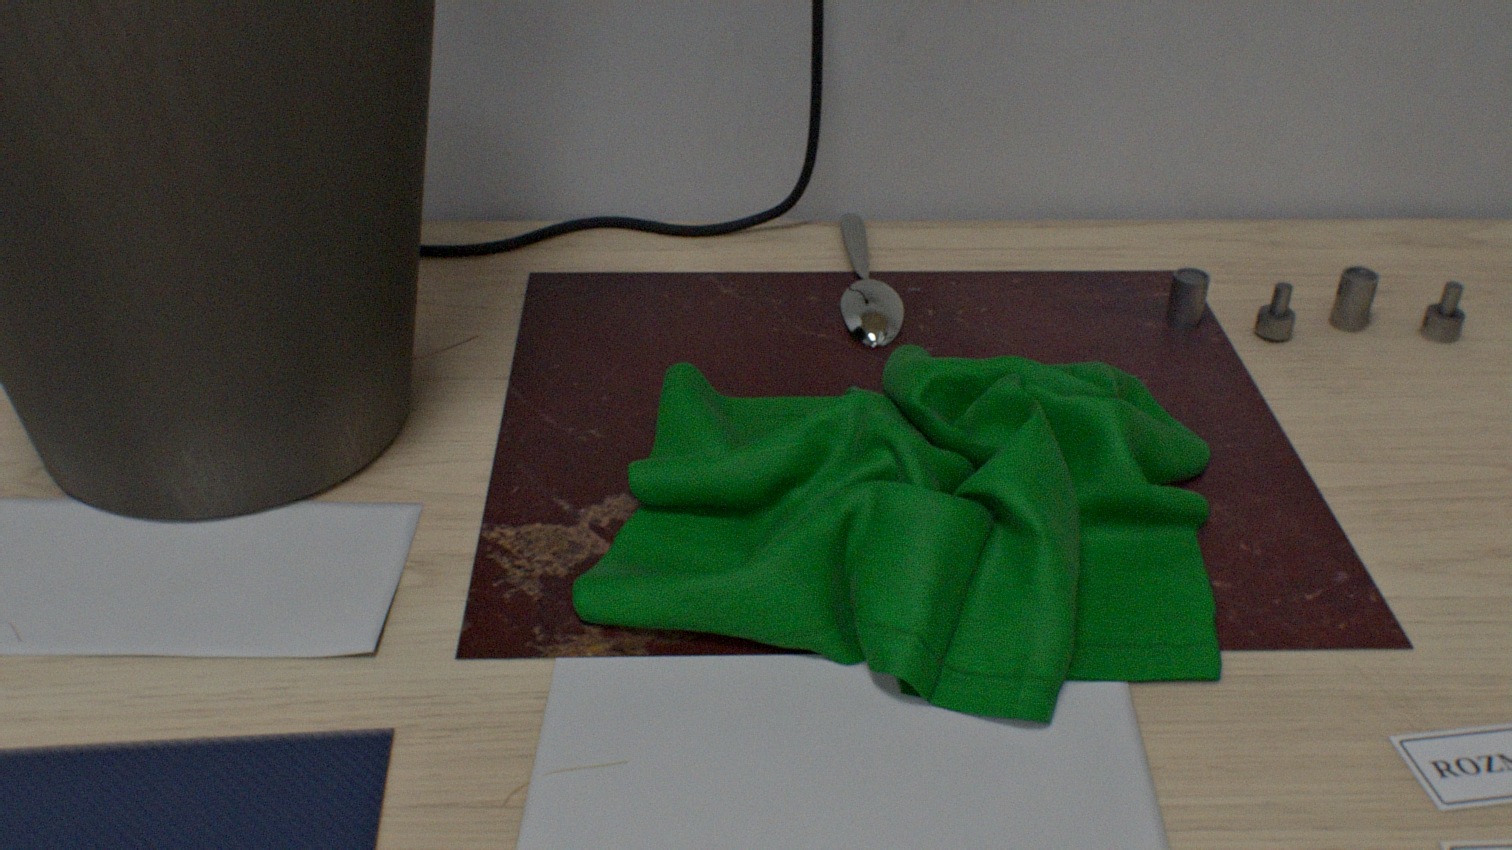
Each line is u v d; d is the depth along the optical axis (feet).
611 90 2.809
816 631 1.852
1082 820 1.662
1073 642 1.832
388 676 1.840
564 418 2.321
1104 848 1.629
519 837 1.630
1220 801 1.691
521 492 2.157
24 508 2.112
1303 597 1.986
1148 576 2.001
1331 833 1.654
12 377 2.002
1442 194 2.989
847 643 1.871
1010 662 1.818
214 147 1.779
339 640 1.882
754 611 1.842
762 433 2.280
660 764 1.722
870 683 1.839
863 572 1.885
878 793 1.690
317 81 1.806
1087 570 2.012
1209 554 2.060
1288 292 2.513
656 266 2.759
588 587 1.911
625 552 2.031
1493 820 1.674
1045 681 1.791
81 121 1.719
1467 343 2.563
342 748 1.732
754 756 1.734
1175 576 1.998
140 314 1.878
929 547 1.849
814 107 2.744
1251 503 2.160
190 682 1.827
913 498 1.880
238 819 1.642
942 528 1.859
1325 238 2.895
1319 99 2.866
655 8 2.723
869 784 1.701
